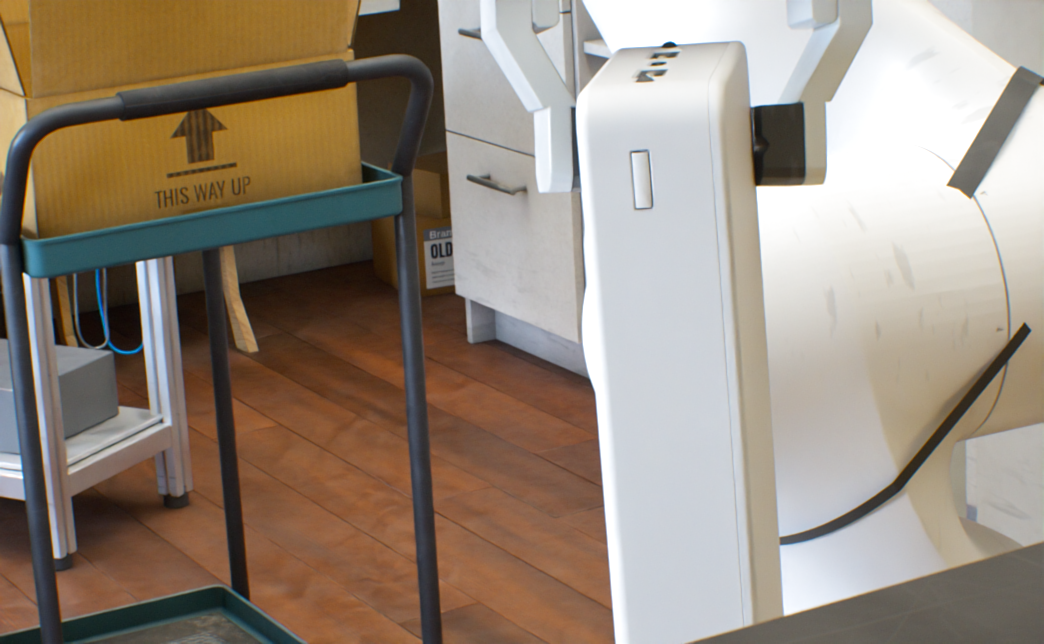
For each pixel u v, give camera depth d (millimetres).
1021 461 3421
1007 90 951
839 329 878
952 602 248
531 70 561
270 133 2513
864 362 883
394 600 3648
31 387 2420
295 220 2496
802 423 885
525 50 560
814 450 891
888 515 906
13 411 3857
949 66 959
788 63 977
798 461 893
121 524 4008
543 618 3556
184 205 2485
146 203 2465
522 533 3883
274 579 3750
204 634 3098
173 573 3792
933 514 912
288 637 3012
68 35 2382
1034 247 912
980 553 941
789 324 873
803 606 944
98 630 3102
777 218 887
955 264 898
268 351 4900
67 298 4737
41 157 2403
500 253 4676
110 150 2436
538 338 4758
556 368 4694
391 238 5273
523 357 4772
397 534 3907
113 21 2401
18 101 2401
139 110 2331
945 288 895
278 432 4420
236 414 4527
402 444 4320
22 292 2396
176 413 4044
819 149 573
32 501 2445
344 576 3748
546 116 565
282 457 4289
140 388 4709
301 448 4330
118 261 2415
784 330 873
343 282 5365
